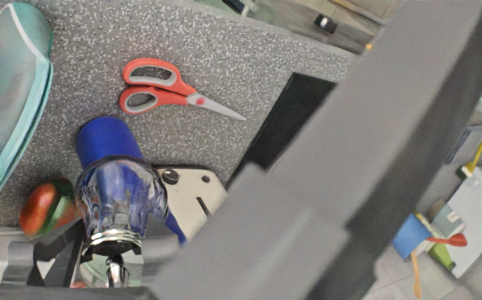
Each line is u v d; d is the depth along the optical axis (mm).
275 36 553
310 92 654
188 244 85
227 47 527
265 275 75
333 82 668
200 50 511
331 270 75
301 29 632
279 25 635
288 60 594
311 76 634
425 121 83
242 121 632
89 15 408
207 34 500
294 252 75
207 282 79
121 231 263
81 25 411
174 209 539
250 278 76
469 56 89
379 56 90
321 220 76
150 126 552
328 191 81
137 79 481
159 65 482
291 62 600
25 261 206
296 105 658
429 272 1456
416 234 1093
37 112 274
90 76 458
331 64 644
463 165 1334
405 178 91
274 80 607
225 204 86
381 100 85
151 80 492
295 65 608
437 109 86
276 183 84
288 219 79
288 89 625
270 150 702
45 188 475
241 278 77
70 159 519
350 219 78
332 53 629
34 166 495
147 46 470
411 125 80
